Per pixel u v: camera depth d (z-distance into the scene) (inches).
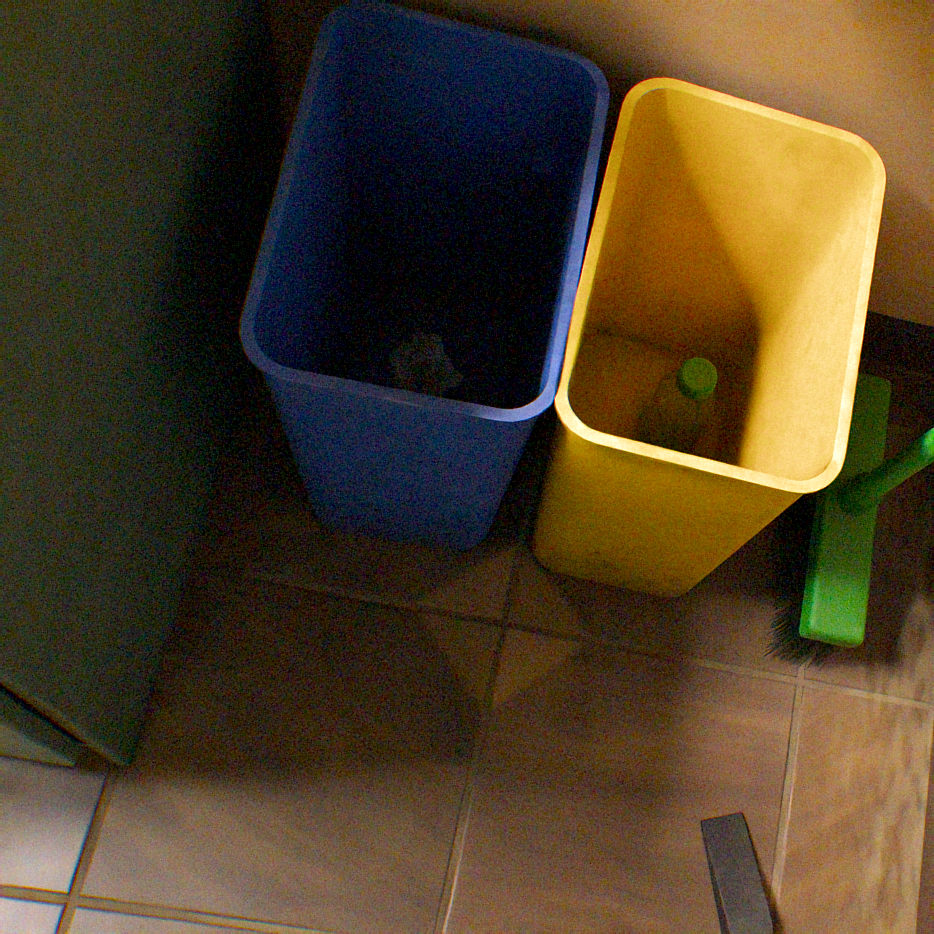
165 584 42.98
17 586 28.93
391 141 43.06
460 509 43.53
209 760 44.59
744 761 49.26
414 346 49.31
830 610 47.46
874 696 51.51
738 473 35.75
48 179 25.50
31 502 28.60
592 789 47.50
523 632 48.71
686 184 43.42
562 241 40.46
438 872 45.28
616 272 48.75
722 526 40.70
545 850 46.41
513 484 50.45
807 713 50.50
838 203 42.57
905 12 36.80
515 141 42.48
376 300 51.24
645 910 46.62
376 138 42.92
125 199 30.30
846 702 51.05
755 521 39.77
